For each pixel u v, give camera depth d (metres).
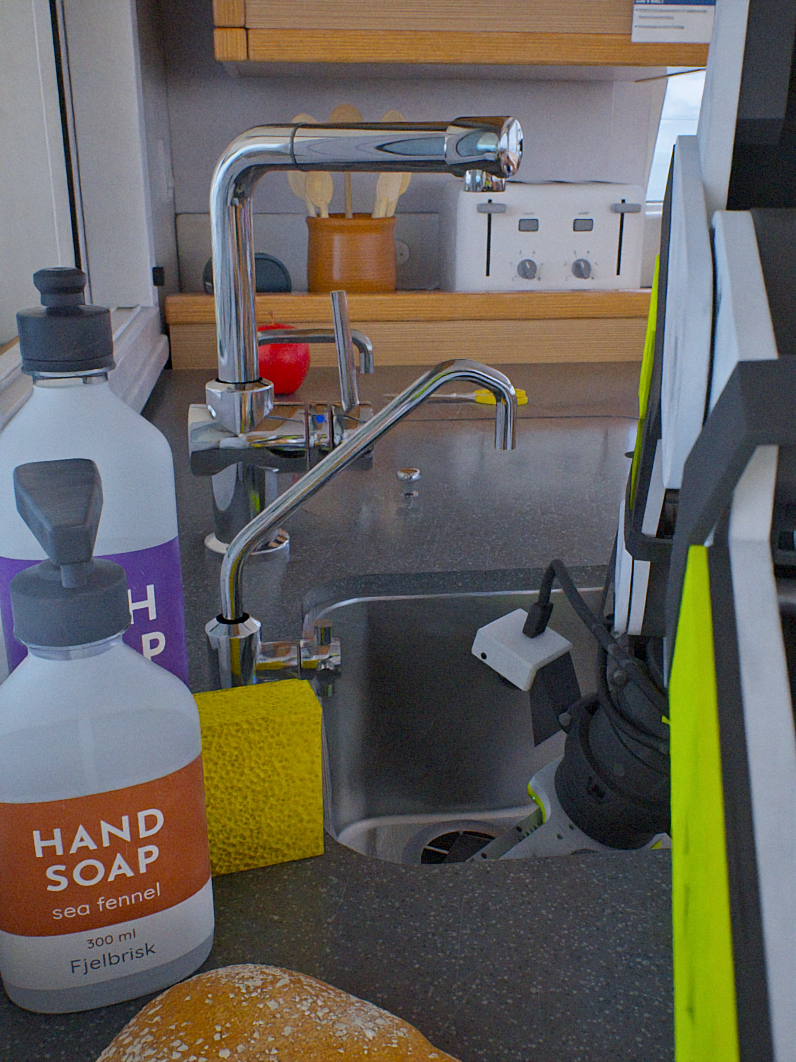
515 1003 0.348
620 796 0.467
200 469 0.699
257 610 0.644
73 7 1.099
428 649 0.711
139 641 0.408
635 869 0.413
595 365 1.375
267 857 0.413
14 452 0.378
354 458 0.489
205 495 0.856
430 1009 0.346
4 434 0.385
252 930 0.380
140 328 1.124
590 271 1.452
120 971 0.341
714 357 0.173
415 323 1.356
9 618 0.399
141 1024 0.297
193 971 0.358
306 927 0.382
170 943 0.346
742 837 0.103
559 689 0.513
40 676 0.314
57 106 1.097
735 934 0.095
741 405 0.132
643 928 0.382
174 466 0.934
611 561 0.488
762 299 0.154
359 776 0.732
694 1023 0.102
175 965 0.351
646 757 0.457
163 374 1.313
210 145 1.632
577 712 0.498
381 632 0.704
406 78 1.601
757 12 0.196
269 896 0.398
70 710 0.313
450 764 0.741
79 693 0.313
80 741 0.313
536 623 0.515
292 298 1.321
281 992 0.292
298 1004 0.288
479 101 1.654
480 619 0.709
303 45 1.218
